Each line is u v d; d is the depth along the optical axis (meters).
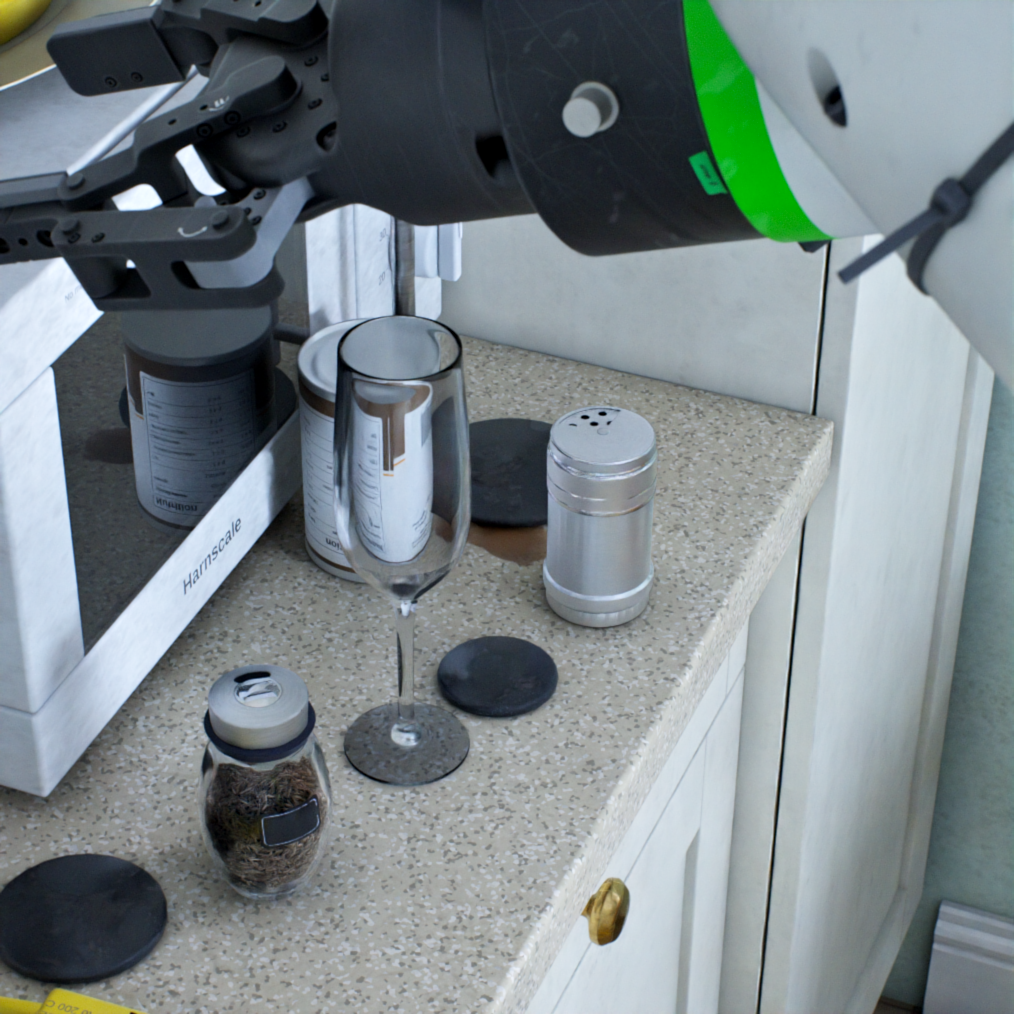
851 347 1.387
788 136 0.572
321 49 0.666
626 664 1.235
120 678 1.174
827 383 1.406
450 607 1.270
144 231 0.637
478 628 1.257
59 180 0.671
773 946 1.654
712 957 1.643
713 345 1.420
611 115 0.586
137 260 0.641
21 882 1.099
